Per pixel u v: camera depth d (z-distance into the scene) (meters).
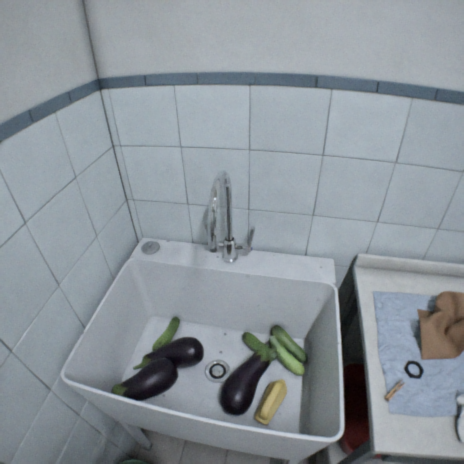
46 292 0.676
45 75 0.584
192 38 0.665
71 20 0.621
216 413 0.887
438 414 0.568
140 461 0.963
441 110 0.632
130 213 1.083
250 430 0.583
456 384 0.616
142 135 0.862
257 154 0.826
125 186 0.997
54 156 0.658
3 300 0.546
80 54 0.681
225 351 1.064
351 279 1.043
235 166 0.865
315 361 0.945
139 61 0.725
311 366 0.989
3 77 0.480
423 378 0.641
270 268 0.959
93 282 0.877
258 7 0.593
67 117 0.680
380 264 0.929
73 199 0.749
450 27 0.520
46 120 0.613
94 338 0.830
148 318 1.179
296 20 0.594
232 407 0.827
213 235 0.694
